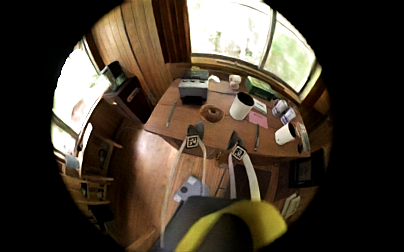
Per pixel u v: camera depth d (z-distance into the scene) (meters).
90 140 0.434
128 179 0.781
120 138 1.115
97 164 0.644
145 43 0.393
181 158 0.952
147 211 0.558
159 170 0.880
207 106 0.330
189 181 0.684
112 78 0.496
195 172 0.861
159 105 0.391
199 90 0.326
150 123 0.341
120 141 1.086
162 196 0.707
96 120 0.682
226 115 0.342
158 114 0.362
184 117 0.345
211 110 0.338
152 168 0.890
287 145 0.230
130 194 0.661
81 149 0.300
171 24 0.221
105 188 0.519
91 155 0.547
